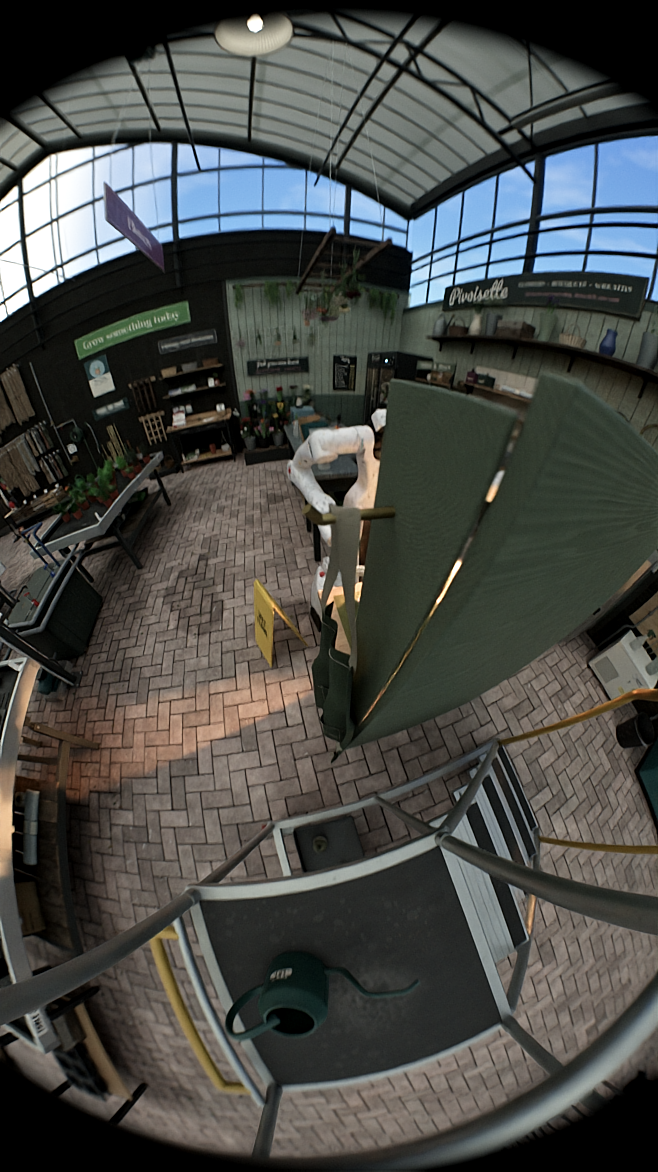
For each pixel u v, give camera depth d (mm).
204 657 1632
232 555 2369
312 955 177
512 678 1570
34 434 2182
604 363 874
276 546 2471
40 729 676
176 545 2479
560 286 752
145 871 653
